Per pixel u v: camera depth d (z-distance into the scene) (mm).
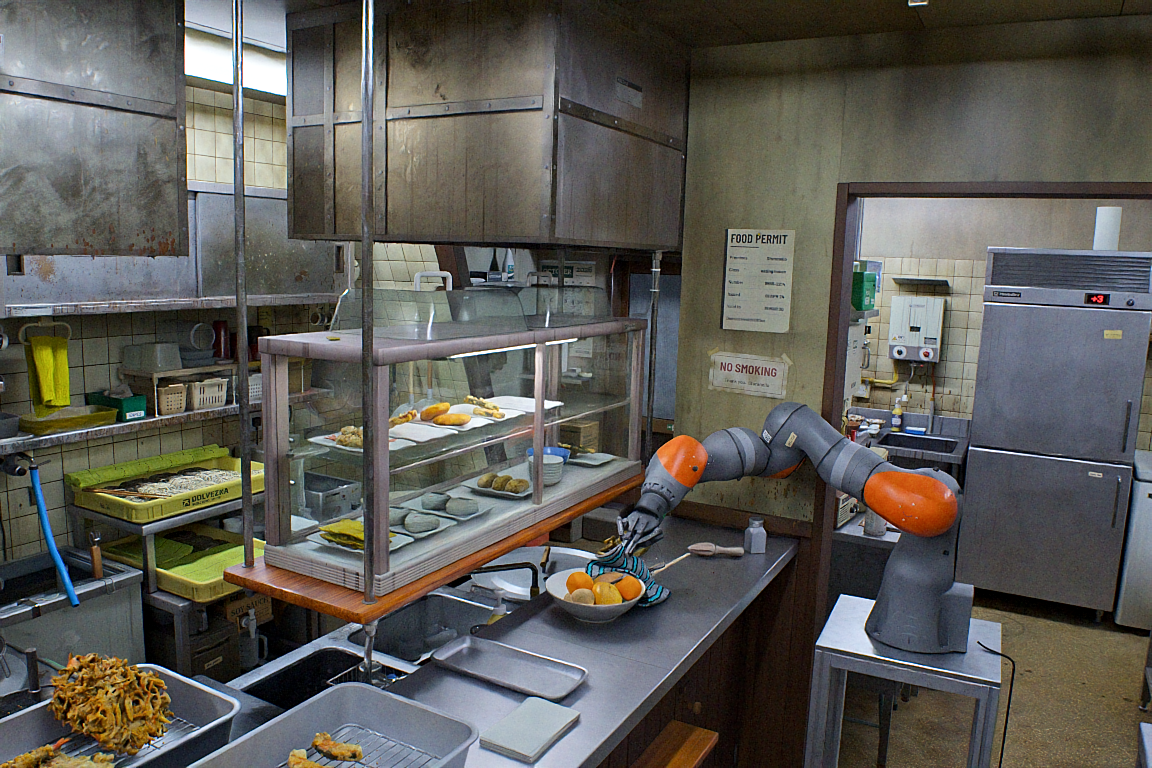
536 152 1933
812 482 2508
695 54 2529
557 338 2041
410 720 1390
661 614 1976
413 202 2121
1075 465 4183
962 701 3500
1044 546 4295
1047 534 4282
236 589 2888
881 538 2924
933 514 2056
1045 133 2105
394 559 1675
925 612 2125
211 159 3414
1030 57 2100
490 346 1800
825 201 2395
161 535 3311
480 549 1845
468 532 1834
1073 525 4218
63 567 2619
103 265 2734
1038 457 4264
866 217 5176
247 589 1701
